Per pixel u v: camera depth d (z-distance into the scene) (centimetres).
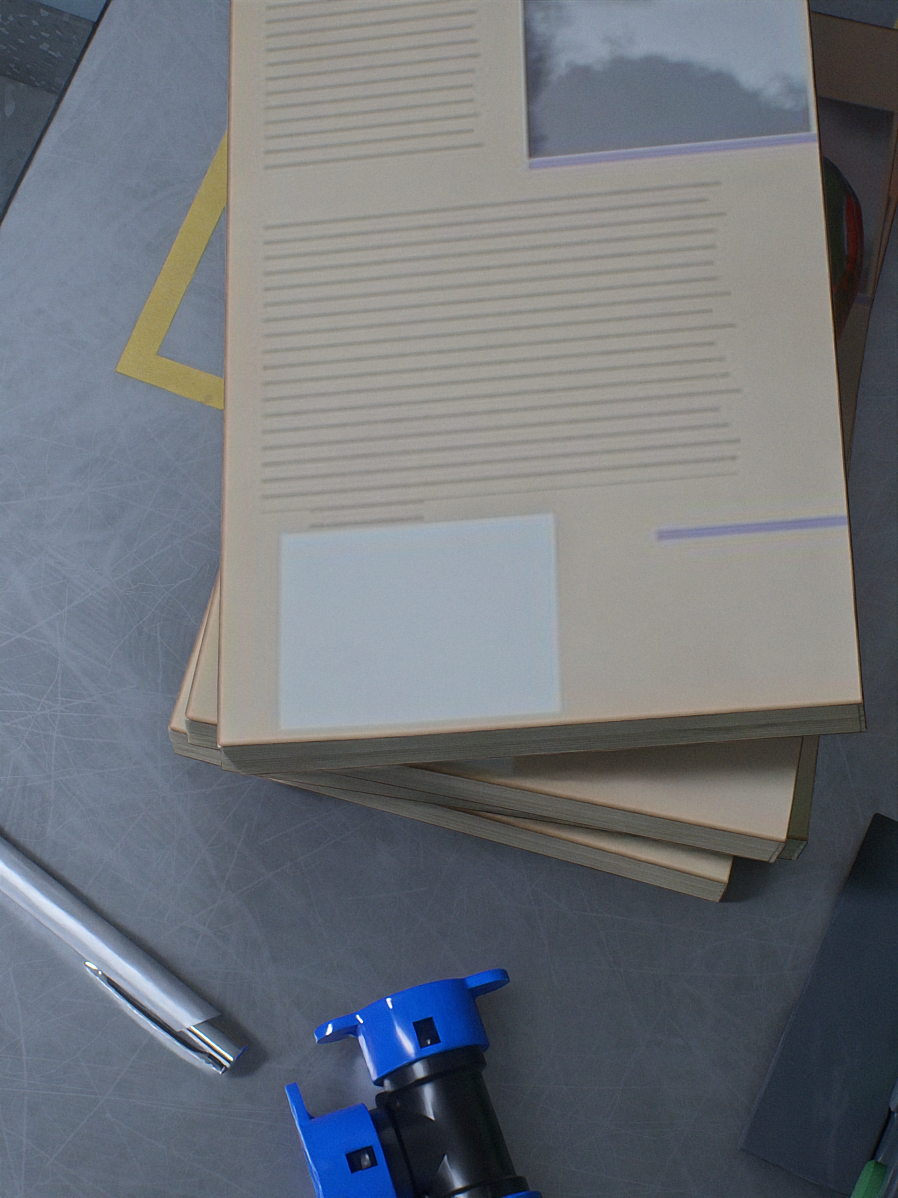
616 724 62.3
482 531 64.3
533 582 63.6
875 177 71.6
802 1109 68.1
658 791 66.1
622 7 68.6
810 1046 68.6
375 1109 67.3
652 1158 69.0
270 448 65.9
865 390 75.9
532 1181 68.7
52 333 75.7
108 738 72.1
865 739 72.7
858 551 74.4
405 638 63.6
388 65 69.2
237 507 65.5
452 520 64.5
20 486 74.3
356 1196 65.8
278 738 63.1
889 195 75.8
